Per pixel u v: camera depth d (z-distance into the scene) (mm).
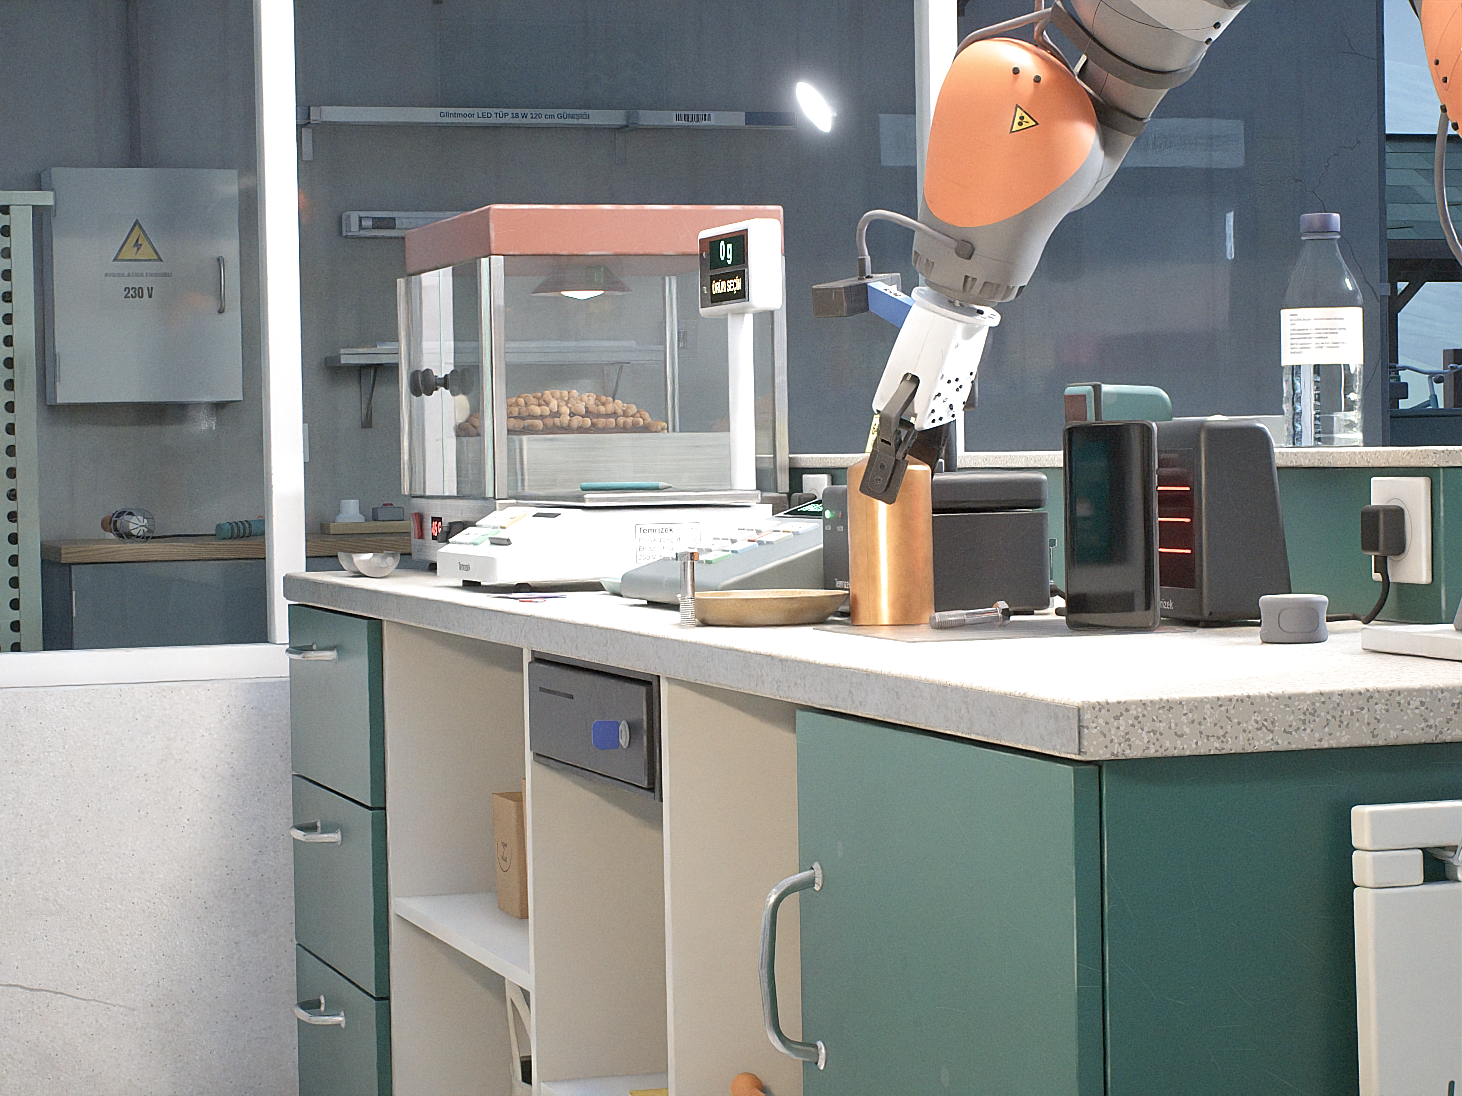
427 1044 3888
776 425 4035
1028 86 2638
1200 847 1989
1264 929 2004
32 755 4393
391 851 3871
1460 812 1997
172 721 4448
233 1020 4482
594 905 3271
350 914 4002
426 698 3880
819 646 2522
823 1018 2395
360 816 3931
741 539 3214
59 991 4410
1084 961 1971
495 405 3928
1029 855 2030
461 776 3894
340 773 4037
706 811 2820
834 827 2362
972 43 2696
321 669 4133
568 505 3632
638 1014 3287
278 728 4492
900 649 2466
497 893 3890
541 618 3107
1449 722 2028
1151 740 1967
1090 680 2109
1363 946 1986
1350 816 2020
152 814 4443
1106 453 2617
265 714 4486
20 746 4388
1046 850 2005
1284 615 2444
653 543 3593
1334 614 2718
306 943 4276
